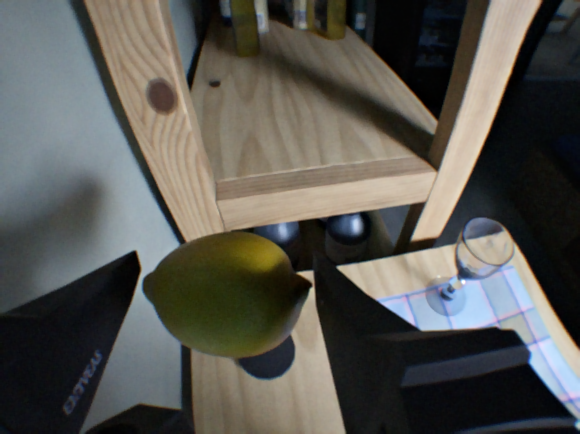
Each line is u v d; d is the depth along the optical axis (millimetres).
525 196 1518
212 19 999
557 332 370
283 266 114
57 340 73
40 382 66
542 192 1375
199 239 120
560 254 1279
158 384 315
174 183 362
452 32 1901
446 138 377
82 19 233
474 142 377
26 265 155
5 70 148
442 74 1983
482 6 244
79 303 85
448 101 354
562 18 3913
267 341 106
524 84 2704
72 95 225
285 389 366
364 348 66
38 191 176
